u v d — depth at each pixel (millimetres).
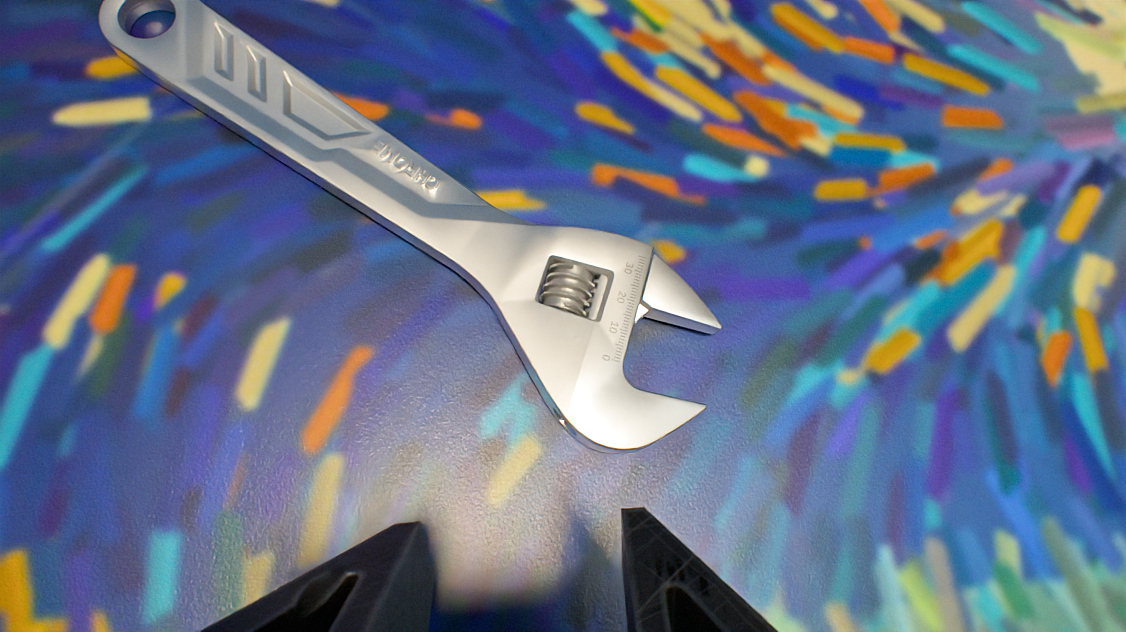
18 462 190
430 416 206
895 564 210
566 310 207
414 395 207
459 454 204
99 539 187
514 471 204
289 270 212
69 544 186
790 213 237
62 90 219
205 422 198
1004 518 217
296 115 218
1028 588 213
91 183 212
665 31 250
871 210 240
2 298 201
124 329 202
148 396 198
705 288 226
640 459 209
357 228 218
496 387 210
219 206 215
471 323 214
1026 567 214
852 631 203
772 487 212
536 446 207
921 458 219
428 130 229
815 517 211
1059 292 240
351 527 195
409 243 219
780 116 246
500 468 204
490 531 199
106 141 216
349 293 212
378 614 99
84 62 222
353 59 233
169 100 222
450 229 210
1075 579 215
